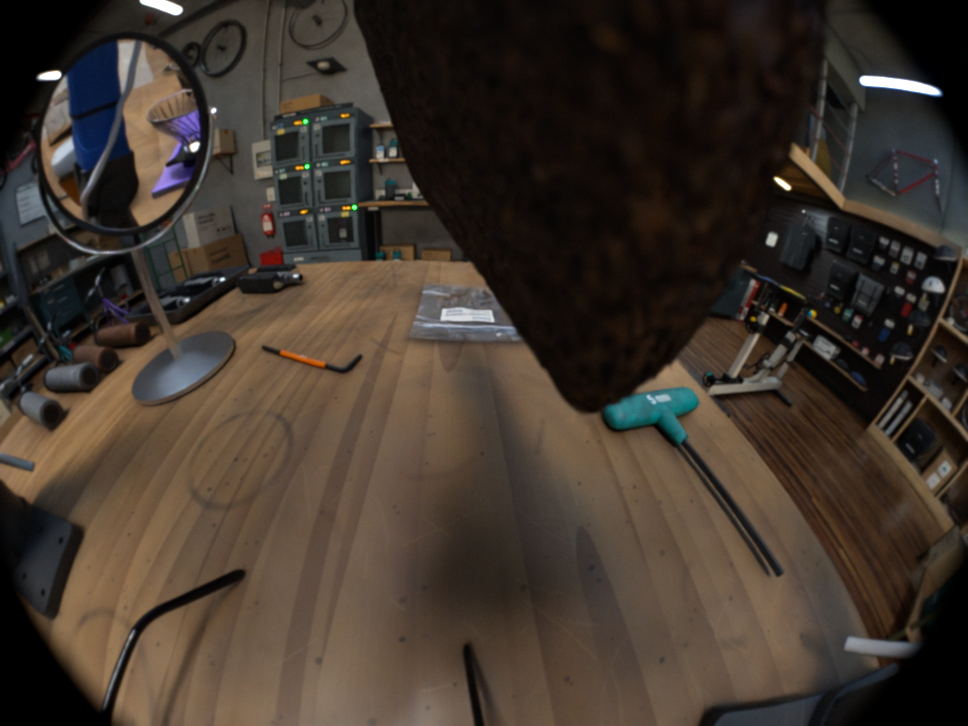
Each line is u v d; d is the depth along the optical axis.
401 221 2.639
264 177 2.019
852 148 1.000
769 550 0.090
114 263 1.912
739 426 1.355
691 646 0.067
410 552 0.112
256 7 0.931
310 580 0.090
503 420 0.193
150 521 0.078
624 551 0.115
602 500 0.142
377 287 0.392
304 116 1.561
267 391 0.188
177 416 0.145
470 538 0.121
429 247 2.772
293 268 0.396
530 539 0.122
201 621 0.054
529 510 0.137
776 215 2.424
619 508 0.137
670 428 0.177
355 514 0.123
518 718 0.053
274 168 1.763
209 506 0.102
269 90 1.574
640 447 0.177
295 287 0.384
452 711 0.054
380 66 0.059
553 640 0.080
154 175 0.109
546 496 0.144
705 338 2.471
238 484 0.119
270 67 1.426
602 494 0.146
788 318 2.474
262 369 0.210
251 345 0.239
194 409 0.155
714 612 0.078
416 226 2.689
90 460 0.080
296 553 0.098
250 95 1.542
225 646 0.051
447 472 0.154
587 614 0.089
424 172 0.073
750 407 1.523
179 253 1.600
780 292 2.574
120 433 0.111
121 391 0.144
